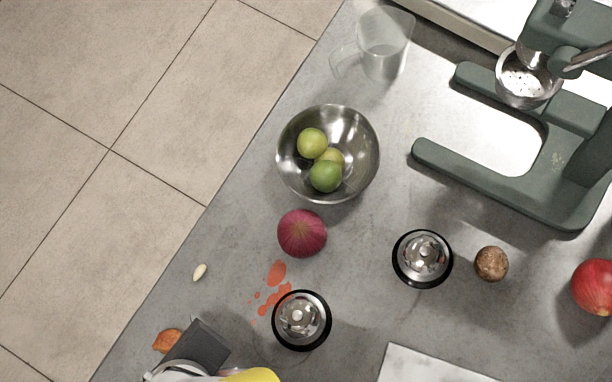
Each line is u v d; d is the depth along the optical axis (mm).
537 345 913
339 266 968
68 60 2127
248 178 1020
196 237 1001
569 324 917
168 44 2111
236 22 2111
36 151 2046
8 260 1955
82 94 2088
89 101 2079
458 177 969
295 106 1047
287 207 1001
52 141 2051
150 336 965
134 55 2111
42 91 2104
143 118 2045
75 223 1968
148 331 967
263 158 1027
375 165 970
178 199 1960
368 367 924
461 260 954
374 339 934
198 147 2001
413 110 1027
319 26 2079
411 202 985
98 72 2105
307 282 966
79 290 1909
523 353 911
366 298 951
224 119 2019
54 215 1981
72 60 2126
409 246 924
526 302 930
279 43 2076
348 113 993
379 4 1084
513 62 832
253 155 1030
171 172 1986
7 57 2149
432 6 1019
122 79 2090
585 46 662
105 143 2033
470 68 1014
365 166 992
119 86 2084
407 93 1036
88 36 2145
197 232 1003
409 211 982
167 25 2131
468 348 919
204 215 1010
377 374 921
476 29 1002
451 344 923
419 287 943
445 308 937
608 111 799
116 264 1921
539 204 945
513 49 805
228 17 2119
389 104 1033
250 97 2032
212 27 2114
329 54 1067
